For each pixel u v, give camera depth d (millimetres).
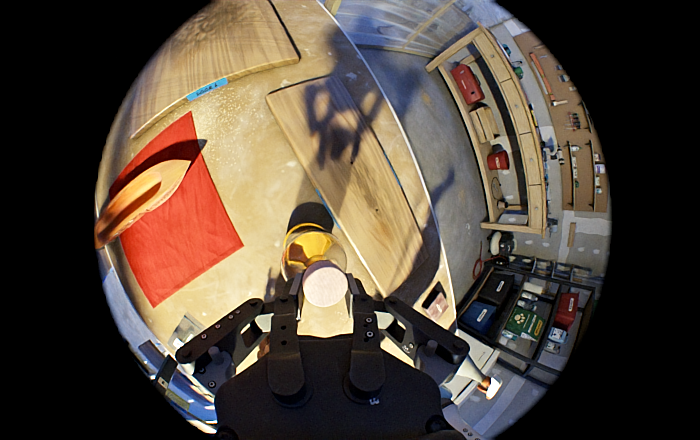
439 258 390
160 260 149
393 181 291
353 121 252
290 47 191
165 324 142
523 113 788
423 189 349
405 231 310
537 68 524
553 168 1001
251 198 215
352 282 118
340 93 239
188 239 174
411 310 82
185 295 170
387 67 1133
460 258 1678
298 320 252
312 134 227
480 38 633
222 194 196
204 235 186
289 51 192
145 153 122
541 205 994
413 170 334
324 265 107
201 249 184
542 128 924
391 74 1153
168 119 136
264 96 205
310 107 221
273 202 229
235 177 202
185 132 156
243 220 212
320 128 231
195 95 147
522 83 835
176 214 163
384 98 296
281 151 227
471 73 1119
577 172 683
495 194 1672
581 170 618
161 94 105
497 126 1353
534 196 1041
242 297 213
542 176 880
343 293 112
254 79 192
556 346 469
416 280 359
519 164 1427
